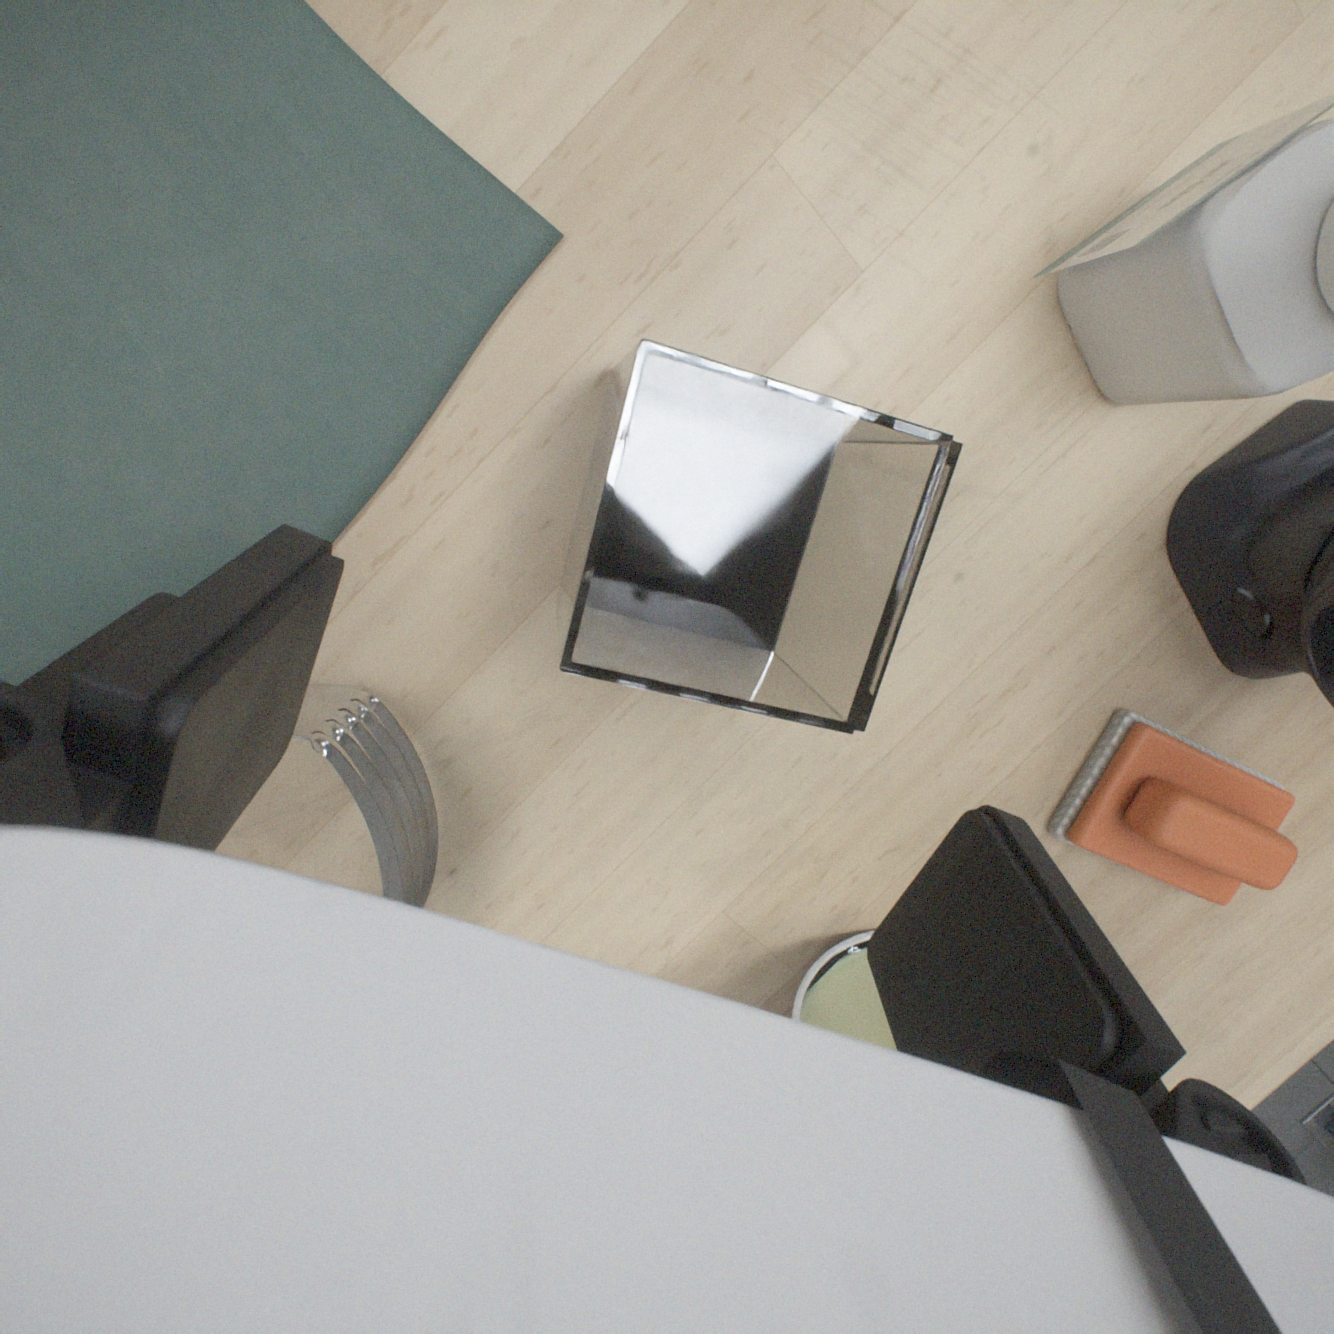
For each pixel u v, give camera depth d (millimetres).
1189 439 280
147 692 58
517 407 244
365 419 235
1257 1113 1625
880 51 233
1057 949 88
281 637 78
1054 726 303
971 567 280
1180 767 297
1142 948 339
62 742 54
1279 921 347
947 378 261
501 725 270
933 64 236
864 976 300
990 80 240
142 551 236
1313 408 272
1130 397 256
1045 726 302
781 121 234
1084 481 278
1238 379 213
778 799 293
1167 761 296
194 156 212
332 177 218
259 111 211
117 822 61
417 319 230
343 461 237
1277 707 316
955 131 242
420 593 254
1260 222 191
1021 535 280
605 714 274
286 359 228
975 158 245
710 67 227
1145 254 216
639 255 238
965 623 286
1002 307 258
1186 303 211
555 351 241
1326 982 361
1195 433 280
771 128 234
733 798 290
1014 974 93
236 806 88
